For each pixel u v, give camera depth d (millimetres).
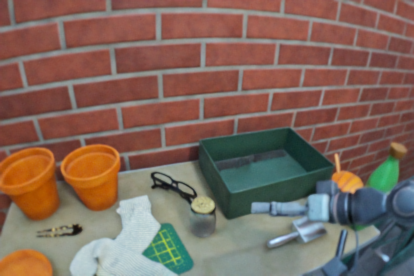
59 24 452
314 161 656
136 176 666
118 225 514
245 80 672
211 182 613
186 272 426
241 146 731
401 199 209
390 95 938
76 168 553
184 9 526
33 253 406
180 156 733
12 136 531
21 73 470
